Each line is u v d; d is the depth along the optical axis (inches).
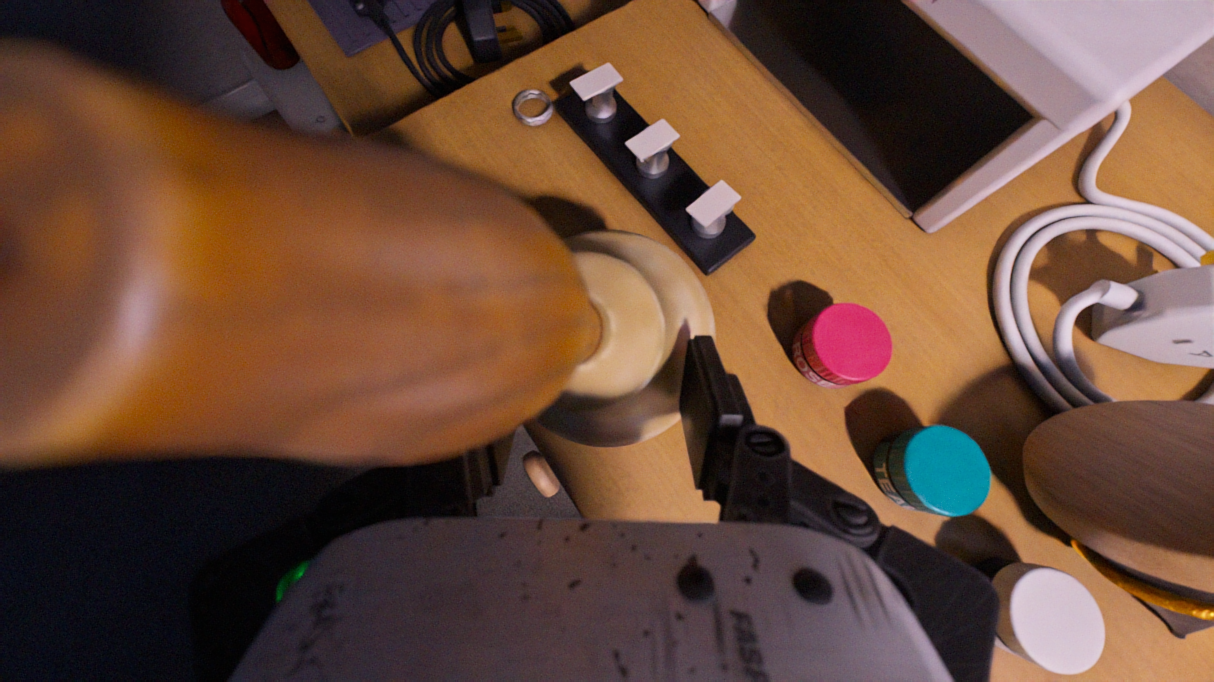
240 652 2.82
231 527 38.91
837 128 9.80
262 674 2.23
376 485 3.84
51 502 39.11
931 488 6.98
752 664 2.26
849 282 8.98
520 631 2.36
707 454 4.59
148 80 42.82
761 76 10.41
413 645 2.31
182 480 39.89
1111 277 9.16
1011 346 8.50
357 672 2.20
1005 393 8.41
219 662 2.77
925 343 8.65
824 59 10.35
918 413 8.27
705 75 10.38
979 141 9.80
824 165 9.75
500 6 15.61
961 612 3.14
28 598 36.98
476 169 9.52
